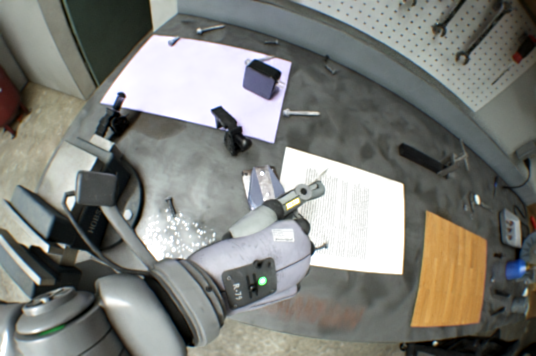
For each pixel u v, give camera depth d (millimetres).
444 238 451
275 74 407
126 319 81
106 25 1062
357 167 459
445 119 598
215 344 961
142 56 442
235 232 161
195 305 104
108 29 1107
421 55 460
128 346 77
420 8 359
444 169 493
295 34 543
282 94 481
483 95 449
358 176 450
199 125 410
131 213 305
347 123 499
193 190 364
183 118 405
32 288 117
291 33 544
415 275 397
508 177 646
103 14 966
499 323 398
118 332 77
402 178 482
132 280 97
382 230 418
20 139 995
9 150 927
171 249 320
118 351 69
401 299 371
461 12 294
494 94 420
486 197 575
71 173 208
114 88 393
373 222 419
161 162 367
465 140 626
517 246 501
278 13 494
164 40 476
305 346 1053
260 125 437
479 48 354
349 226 404
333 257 375
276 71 410
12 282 643
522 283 502
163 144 380
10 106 807
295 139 447
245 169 399
